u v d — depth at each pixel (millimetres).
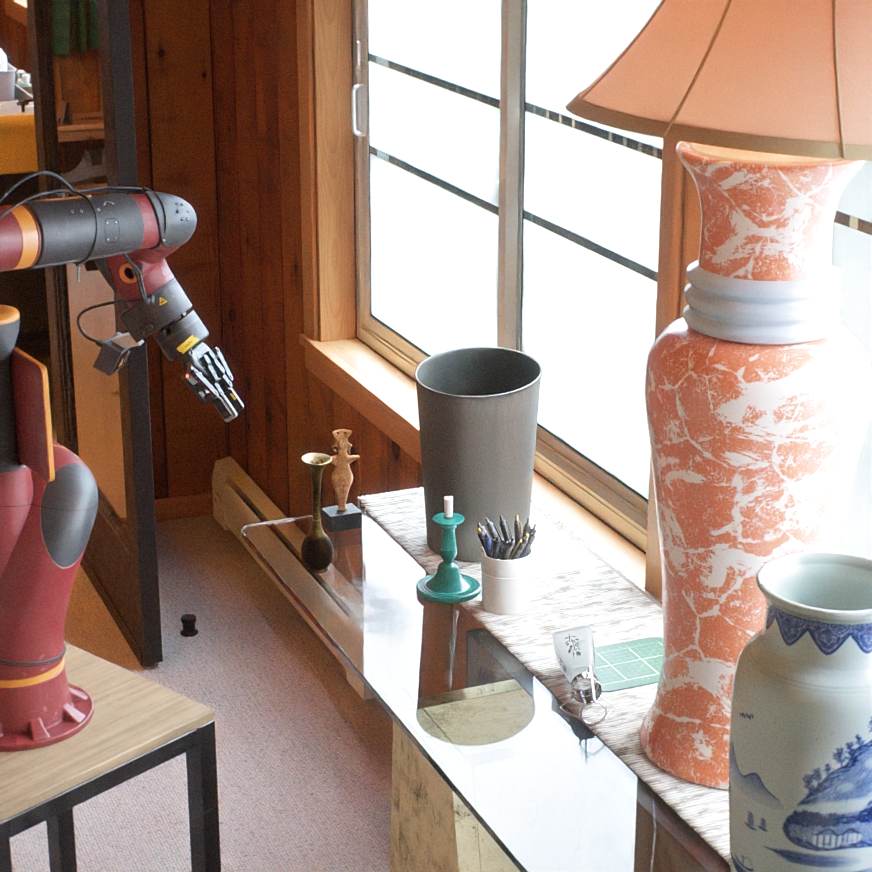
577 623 2787
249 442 5037
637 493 3274
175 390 5143
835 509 2244
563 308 3458
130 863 3571
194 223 2780
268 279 4685
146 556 4254
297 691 4251
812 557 1882
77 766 2575
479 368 3111
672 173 2702
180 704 2750
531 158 3504
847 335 2233
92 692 2785
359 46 4126
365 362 4206
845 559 1878
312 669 4357
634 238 3167
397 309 4163
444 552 2868
